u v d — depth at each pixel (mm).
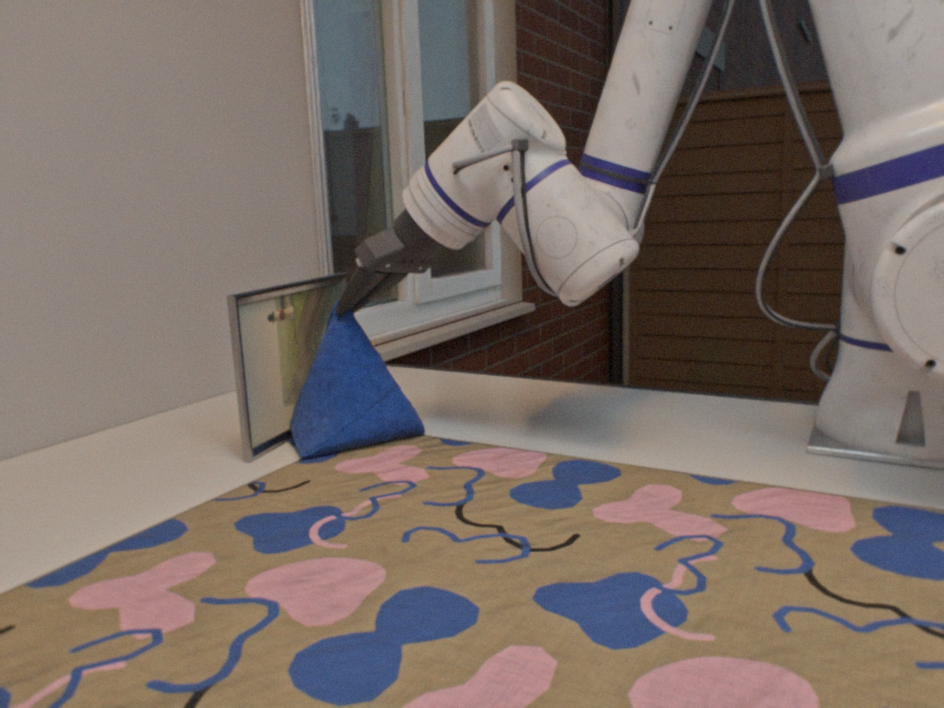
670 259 3354
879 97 610
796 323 845
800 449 847
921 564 575
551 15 2720
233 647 498
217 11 1150
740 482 753
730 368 3320
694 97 826
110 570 614
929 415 775
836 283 3047
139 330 1066
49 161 938
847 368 846
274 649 494
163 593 573
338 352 911
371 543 646
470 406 1080
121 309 1039
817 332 3117
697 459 827
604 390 1143
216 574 600
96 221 998
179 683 462
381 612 535
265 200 1262
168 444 952
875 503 691
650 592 549
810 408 1007
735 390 3328
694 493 730
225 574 600
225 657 487
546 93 2723
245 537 667
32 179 921
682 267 3331
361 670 468
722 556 600
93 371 1008
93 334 1005
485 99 764
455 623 517
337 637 506
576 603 537
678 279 3354
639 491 740
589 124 3135
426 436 942
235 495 768
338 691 449
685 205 3280
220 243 1184
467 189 775
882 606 519
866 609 516
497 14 2490
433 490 762
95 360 1010
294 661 480
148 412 1088
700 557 599
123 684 463
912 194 594
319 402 901
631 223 861
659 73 810
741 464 807
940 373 602
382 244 832
